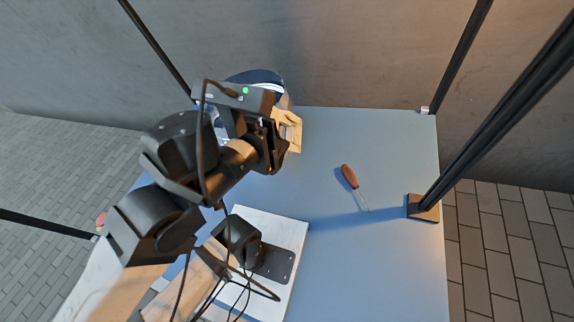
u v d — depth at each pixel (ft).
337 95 3.288
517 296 2.828
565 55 0.528
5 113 12.907
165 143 0.611
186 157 0.675
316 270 1.428
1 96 10.308
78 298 0.629
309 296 1.351
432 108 1.865
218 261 0.772
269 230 1.625
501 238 3.239
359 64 2.743
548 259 2.961
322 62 2.900
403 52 2.438
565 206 3.263
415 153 1.745
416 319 1.162
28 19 4.314
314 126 2.212
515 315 2.730
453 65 1.517
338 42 2.597
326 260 1.448
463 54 1.438
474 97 2.589
